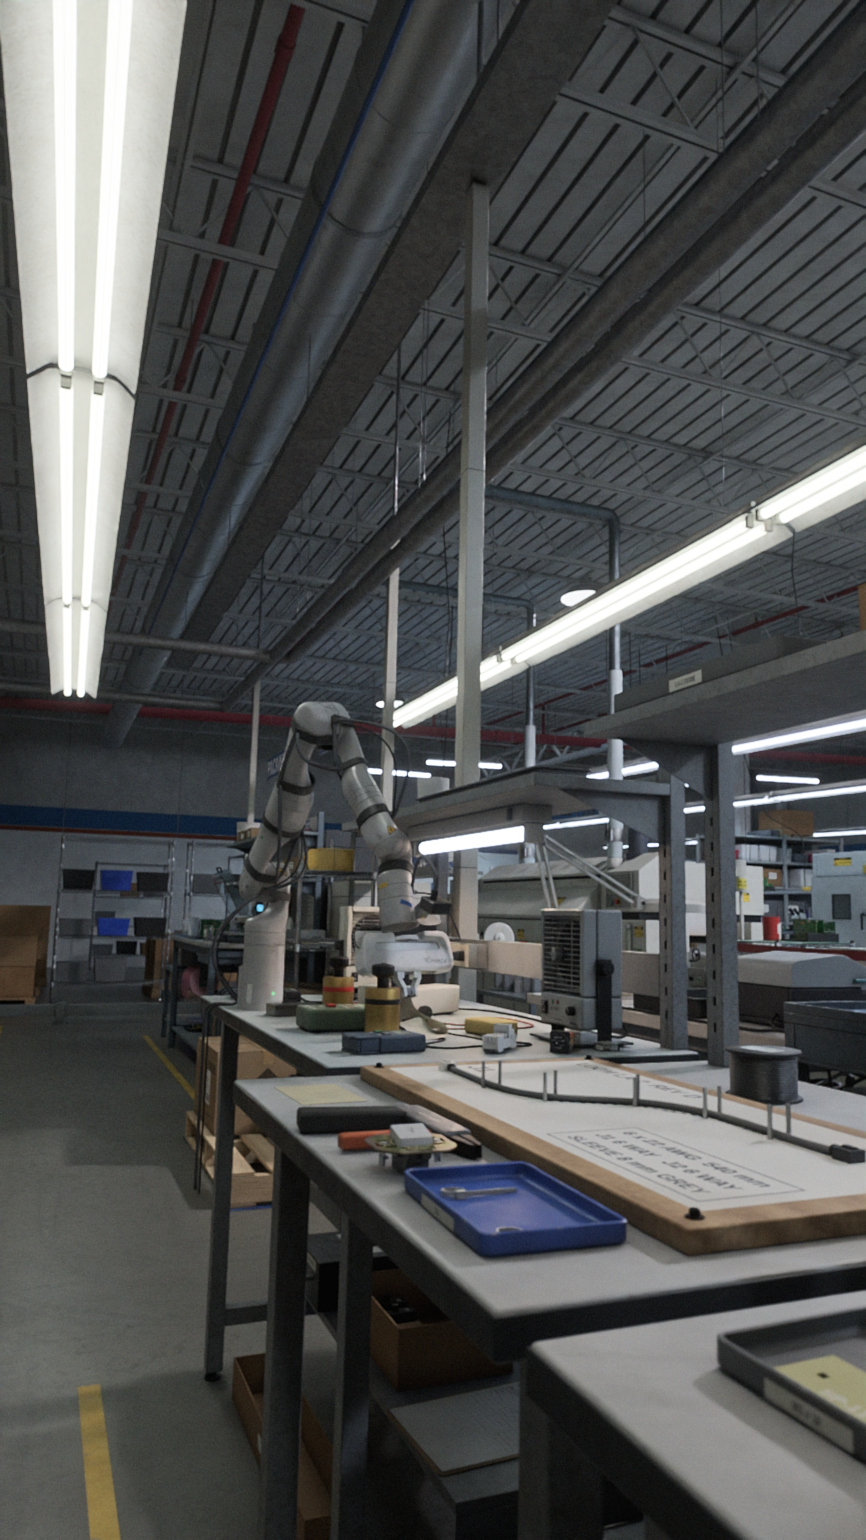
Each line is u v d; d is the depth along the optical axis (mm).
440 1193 771
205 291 6515
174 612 9677
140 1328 2641
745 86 5133
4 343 7860
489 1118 992
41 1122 5114
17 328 7652
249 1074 4412
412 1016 1861
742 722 1383
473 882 2728
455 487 4503
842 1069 1565
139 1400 2255
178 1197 3844
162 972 11369
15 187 2226
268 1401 1200
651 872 7147
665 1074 1414
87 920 10790
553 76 2644
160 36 1862
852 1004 1748
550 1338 563
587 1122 982
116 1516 1823
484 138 2861
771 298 7071
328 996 1990
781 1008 2054
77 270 2596
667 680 1334
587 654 16447
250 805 9304
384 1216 732
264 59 5181
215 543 7844
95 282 2644
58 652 6462
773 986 2087
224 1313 2380
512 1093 1125
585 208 6216
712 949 1539
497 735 18582
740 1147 888
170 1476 1957
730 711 1313
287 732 23605
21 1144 4635
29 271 2543
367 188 3950
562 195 6161
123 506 10911
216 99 5444
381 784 5529
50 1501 1866
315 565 12745
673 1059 1640
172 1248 3267
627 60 5136
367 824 1936
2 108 5489
